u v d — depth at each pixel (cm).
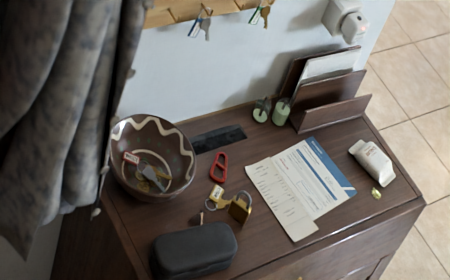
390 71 344.2
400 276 274.2
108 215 139.8
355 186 165.0
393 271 274.5
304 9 159.2
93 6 98.6
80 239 152.2
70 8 97.1
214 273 139.7
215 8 139.8
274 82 170.9
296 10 157.8
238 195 145.9
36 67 101.3
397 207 165.8
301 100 168.6
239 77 161.7
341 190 162.7
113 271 142.1
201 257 135.1
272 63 165.4
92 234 147.1
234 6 142.6
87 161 117.5
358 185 165.4
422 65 354.8
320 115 168.5
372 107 325.1
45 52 99.6
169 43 141.5
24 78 103.2
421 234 290.1
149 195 136.3
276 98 173.4
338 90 174.5
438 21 381.1
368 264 174.7
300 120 170.4
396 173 171.7
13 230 121.9
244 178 155.8
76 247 154.6
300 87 165.0
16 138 113.7
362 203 162.6
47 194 114.2
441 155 321.2
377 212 162.5
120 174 142.2
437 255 286.3
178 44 143.2
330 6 162.2
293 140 167.1
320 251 151.6
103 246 143.9
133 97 145.7
